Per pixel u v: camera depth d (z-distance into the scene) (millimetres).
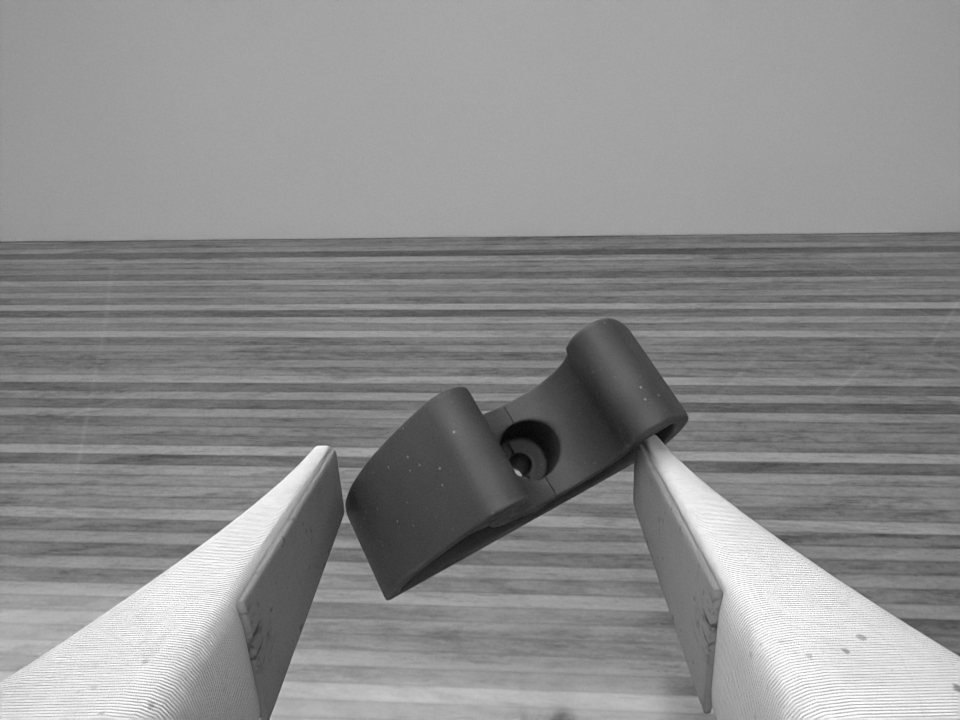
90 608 297
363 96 414
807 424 352
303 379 394
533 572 299
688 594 96
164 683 71
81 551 318
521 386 382
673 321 415
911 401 360
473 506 104
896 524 308
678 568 101
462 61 395
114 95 422
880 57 382
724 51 384
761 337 401
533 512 149
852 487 323
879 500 318
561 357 397
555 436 136
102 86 417
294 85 411
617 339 118
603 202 463
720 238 476
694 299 430
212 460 353
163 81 413
